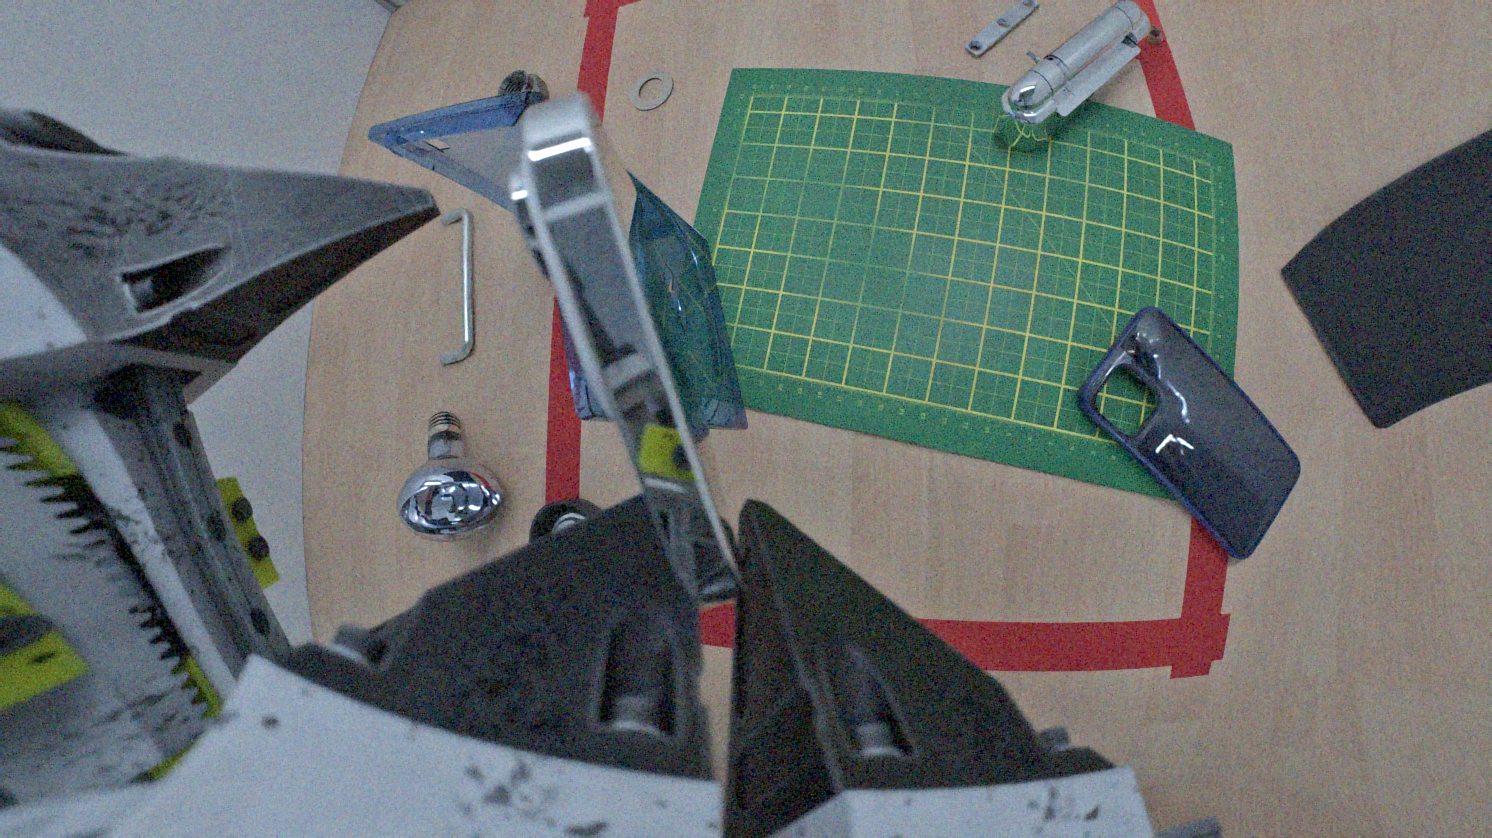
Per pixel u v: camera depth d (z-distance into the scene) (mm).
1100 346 282
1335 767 216
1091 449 280
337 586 466
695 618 64
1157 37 265
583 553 69
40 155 55
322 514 477
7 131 55
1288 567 235
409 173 464
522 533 393
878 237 324
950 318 308
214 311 68
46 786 52
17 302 52
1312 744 220
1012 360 297
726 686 339
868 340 322
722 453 349
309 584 485
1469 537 207
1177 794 243
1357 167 228
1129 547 273
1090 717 271
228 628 70
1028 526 292
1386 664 212
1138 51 255
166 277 62
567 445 384
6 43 268
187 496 69
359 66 502
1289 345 243
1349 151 230
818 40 346
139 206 59
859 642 69
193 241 63
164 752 54
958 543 303
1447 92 221
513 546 395
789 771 56
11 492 54
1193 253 265
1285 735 224
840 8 342
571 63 410
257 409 437
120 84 293
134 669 55
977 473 302
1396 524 214
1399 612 212
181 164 62
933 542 307
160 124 309
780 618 70
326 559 473
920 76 320
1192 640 254
